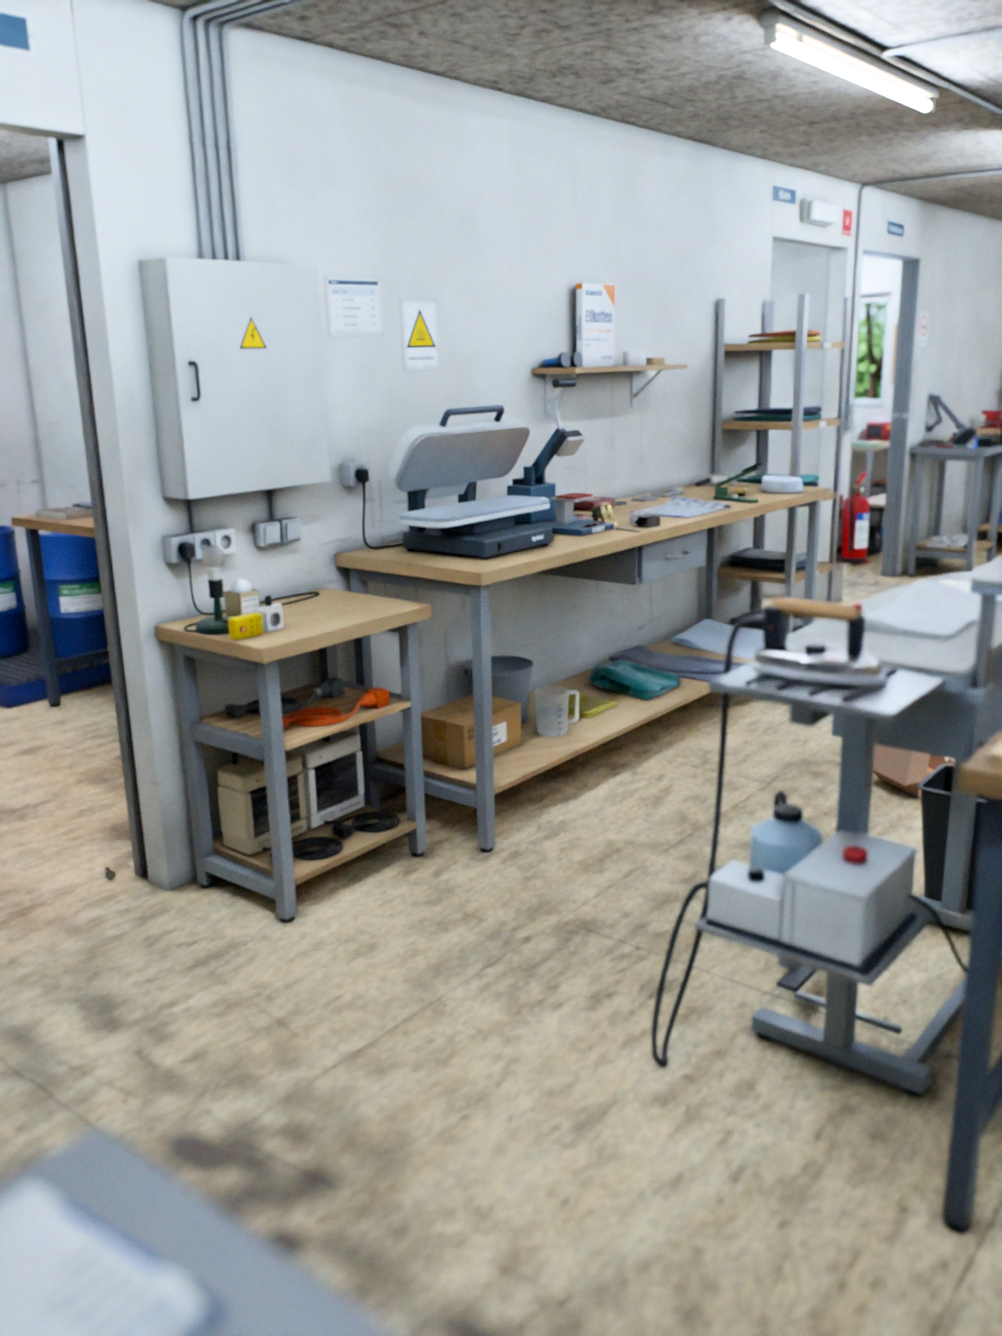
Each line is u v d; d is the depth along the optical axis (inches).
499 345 159.25
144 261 113.41
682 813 147.77
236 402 120.21
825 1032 94.58
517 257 159.39
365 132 134.47
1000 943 71.61
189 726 123.94
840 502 260.69
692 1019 102.05
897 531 294.42
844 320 209.62
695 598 214.51
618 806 150.50
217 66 116.78
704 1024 101.25
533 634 175.97
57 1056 98.55
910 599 100.03
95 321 113.50
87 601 209.75
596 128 168.92
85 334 115.79
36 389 227.49
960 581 111.74
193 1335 27.87
